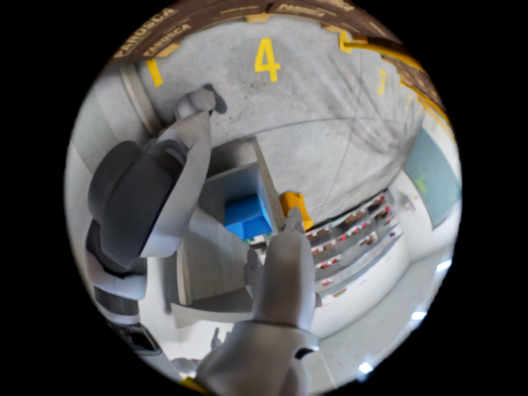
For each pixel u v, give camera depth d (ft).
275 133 2.456
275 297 0.171
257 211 2.239
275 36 0.823
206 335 0.936
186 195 0.332
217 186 2.082
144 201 0.184
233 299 1.363
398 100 1.349
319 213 7.296
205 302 1.122
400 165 5.968
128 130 0.772
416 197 4.425
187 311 0.719
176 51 0.599
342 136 2.787
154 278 0.830
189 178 0.368
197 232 2.360
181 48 0.599
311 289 0.184
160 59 0.548
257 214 2.201
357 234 8.955
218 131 2.111
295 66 1.329
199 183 0.433
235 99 1.705
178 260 1.206
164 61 0.630
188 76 1.088
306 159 3.278
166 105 1.298
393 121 2.219
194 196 0.379
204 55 0.893
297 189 4.390
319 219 8.432
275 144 2.688
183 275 1.089
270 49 1.041
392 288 3.830
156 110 1.257
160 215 0.224
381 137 2.940
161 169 0.272
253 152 2.733
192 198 0.362
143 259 0.267
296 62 1.261
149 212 0.193
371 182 6.185
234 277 3.282
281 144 2.720
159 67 0.664
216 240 3.129
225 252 3.408
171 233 0.252
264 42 0.919
